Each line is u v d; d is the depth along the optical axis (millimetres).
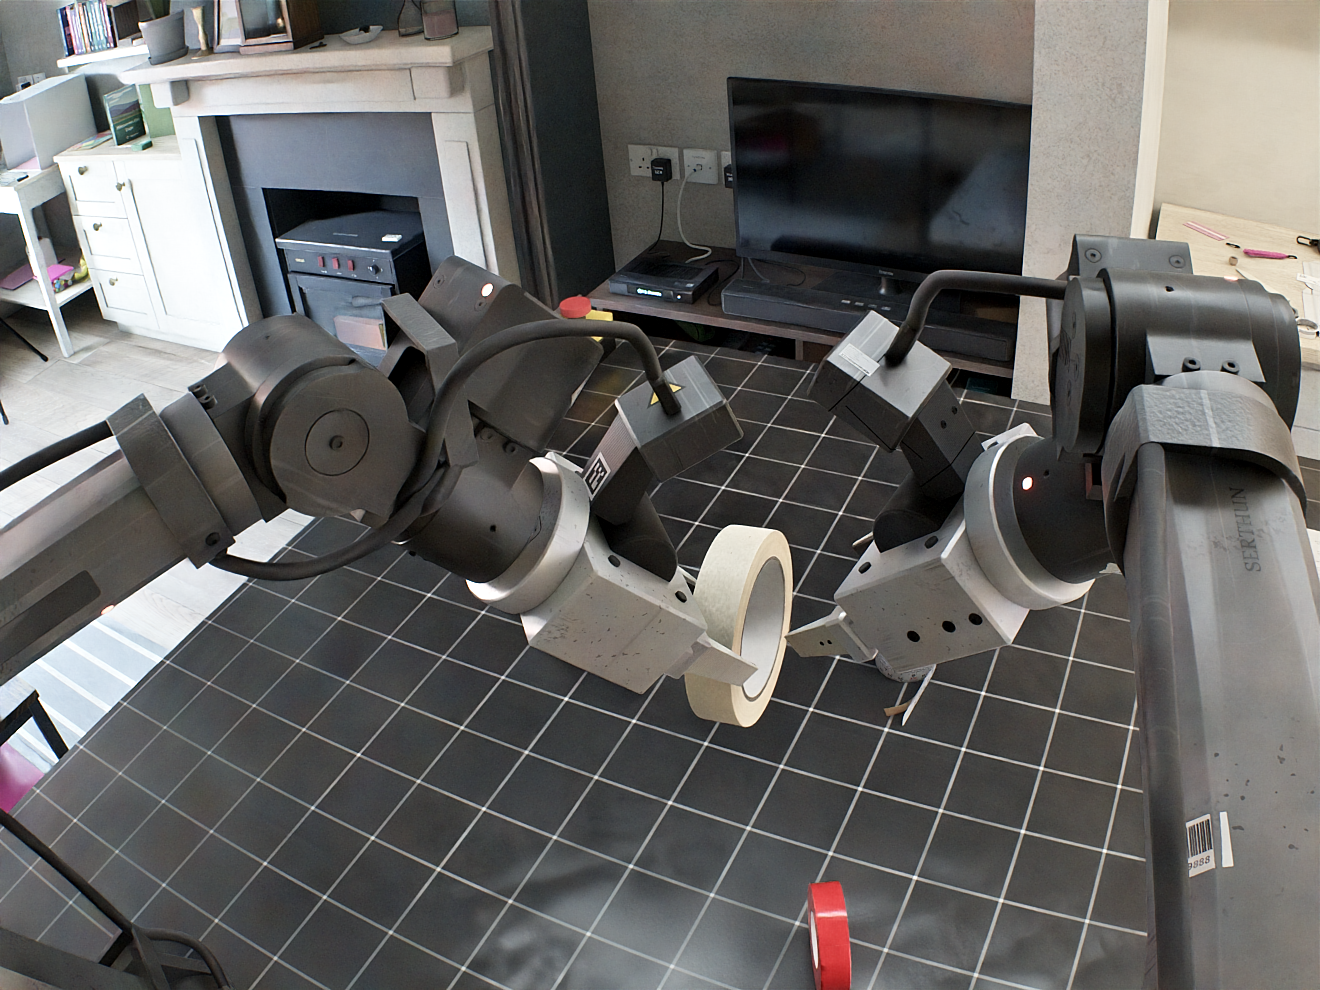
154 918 700
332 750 851
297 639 970
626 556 468
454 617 986
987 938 666
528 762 834
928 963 655
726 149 2558
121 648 2243
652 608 458
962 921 680
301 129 2652
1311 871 176
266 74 2513
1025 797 764
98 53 3070
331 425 358
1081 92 1267
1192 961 159
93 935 681
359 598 1016
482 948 688
